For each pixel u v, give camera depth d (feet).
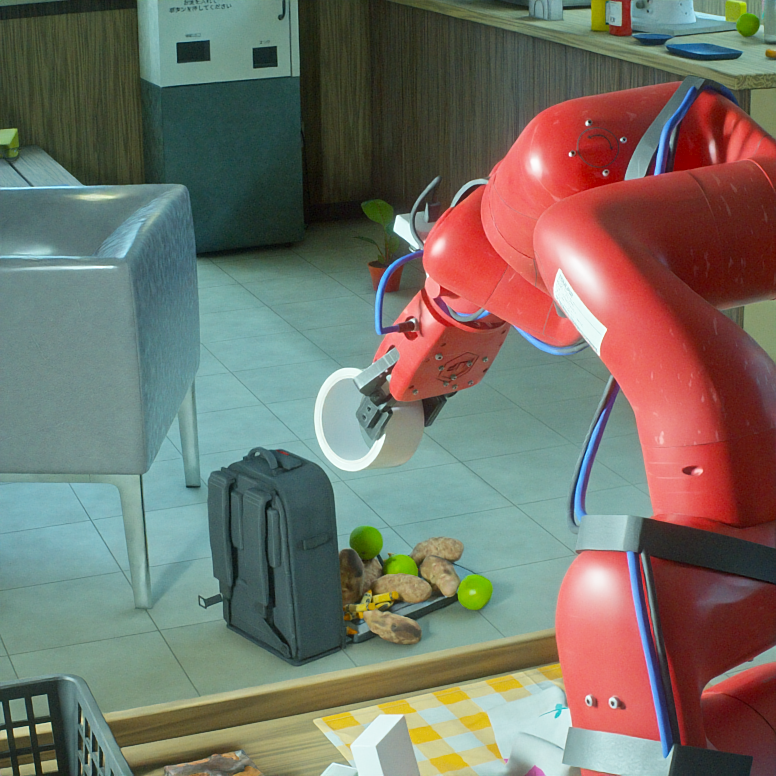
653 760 2.865
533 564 11.931
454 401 15.184
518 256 3.856
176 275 11.910
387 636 10.774
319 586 10.533
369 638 10.886
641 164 3.424
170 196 12.209
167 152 19.550
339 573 10.611
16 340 10.723
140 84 20.339
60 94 20.015
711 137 3.472
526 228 3.677
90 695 4.707
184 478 13.562
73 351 10.724
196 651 10.770
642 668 2.887
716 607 2.912
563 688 5.381
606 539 2.943
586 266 3.071
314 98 21.199
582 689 3.004
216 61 19.439
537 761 4.803
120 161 20.534
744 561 2.956
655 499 3.133
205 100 19.531
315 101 21.216
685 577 2.901
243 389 15.592
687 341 3.000
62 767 4.864
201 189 19.832
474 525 12.595
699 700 2.879
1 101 19.775
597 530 2.970
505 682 5.429
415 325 4.781
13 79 19.750
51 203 12.506
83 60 19.994
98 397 10.818
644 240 3.119
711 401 3.007
